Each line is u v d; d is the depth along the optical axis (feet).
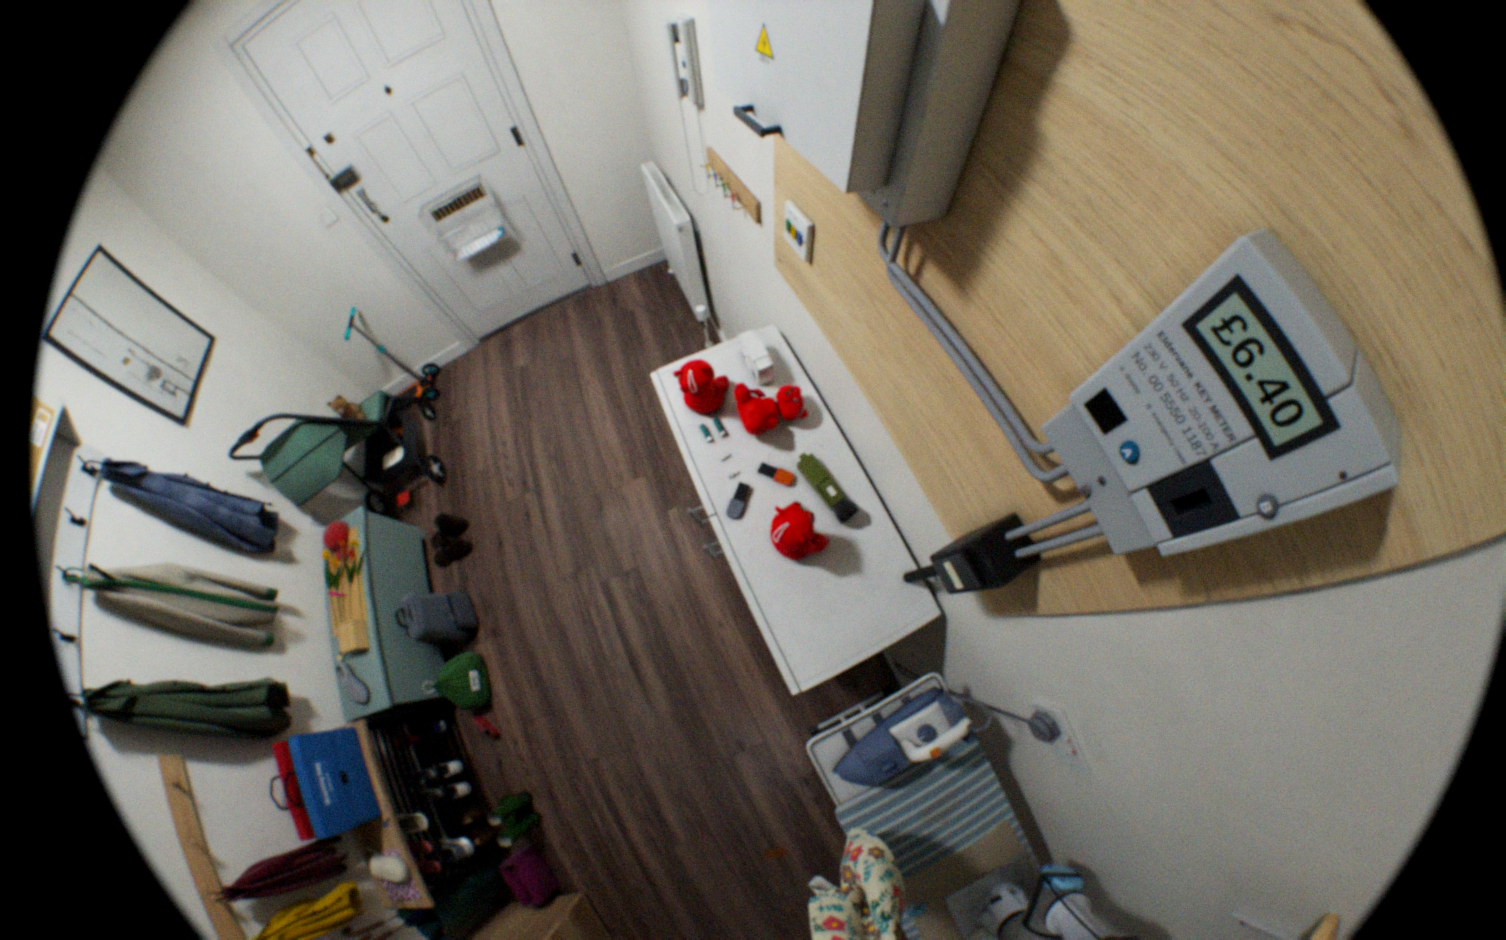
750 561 2.707
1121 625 1.096
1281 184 0.288
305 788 1.771
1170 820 0.895
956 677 2.877
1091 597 1.176
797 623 2.555
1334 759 0.303
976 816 1.991
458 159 3.929
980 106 0.761
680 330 6.897
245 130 1.538
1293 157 0.244
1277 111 0.225
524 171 4.671
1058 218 0.780
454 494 5.757
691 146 3.417
